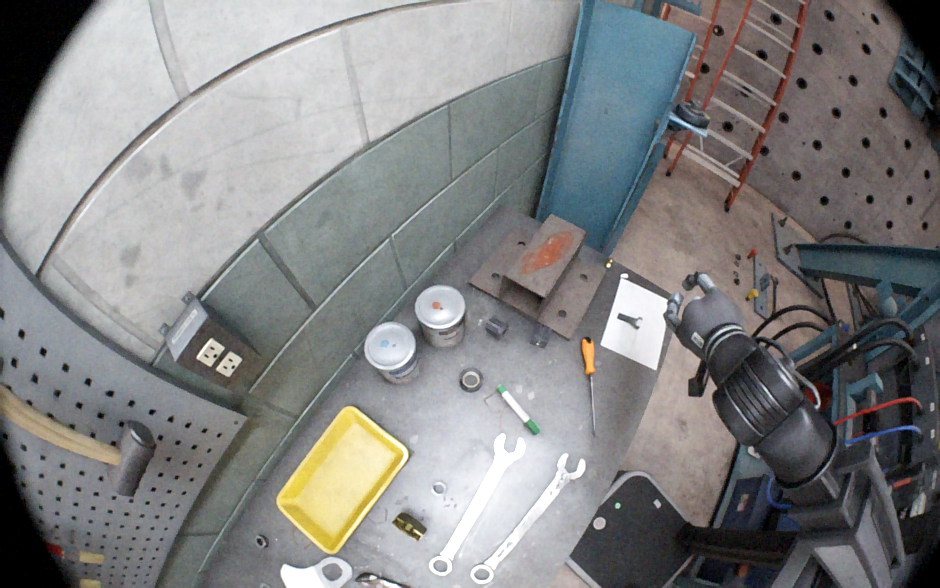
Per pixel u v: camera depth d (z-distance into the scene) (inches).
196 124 6.68
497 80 22.43
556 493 23.03
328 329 21.77
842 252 55.81
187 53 4.33
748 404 7.54
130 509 6.54
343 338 24.14
